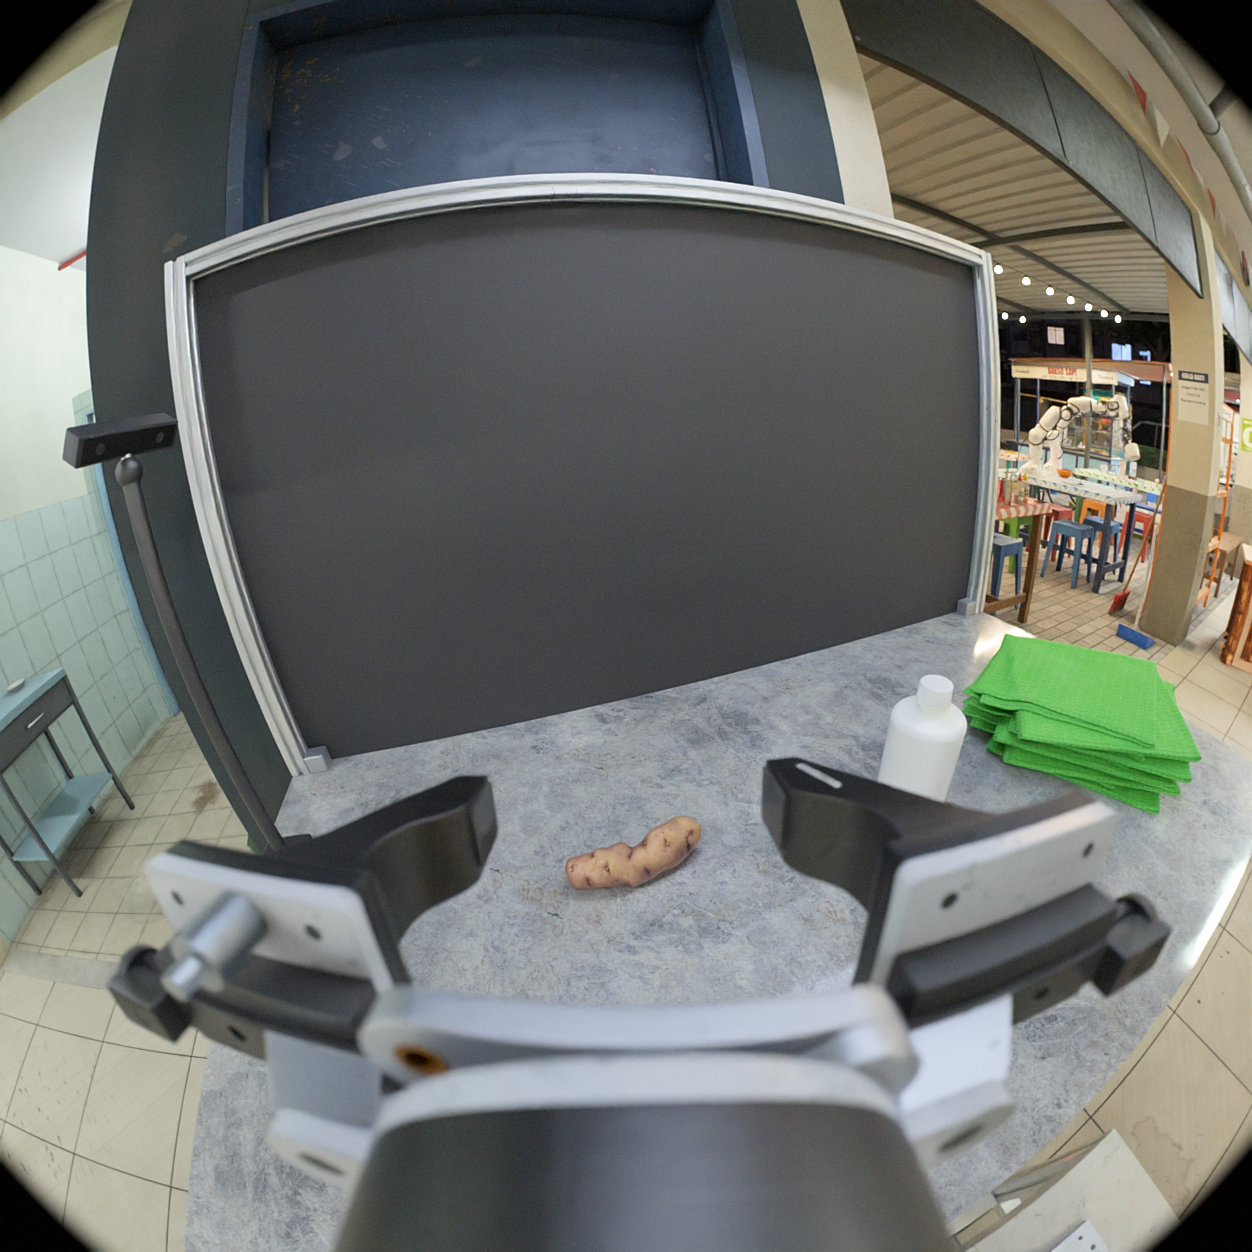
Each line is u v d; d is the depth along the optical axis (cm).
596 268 51.7
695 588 71.1
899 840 6.1
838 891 39.5
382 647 62.0
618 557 66.4
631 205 49.3
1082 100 59.7
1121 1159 16.7
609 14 45.5
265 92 36.5
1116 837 34.2
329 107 43.3
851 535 75.1
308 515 53.4
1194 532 165.5
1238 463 232.2
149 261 39.0
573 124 55.6
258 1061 24.7
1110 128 65.2
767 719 65.8
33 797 116.6
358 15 33.1
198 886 5.3
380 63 41.7
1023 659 55.9
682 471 64.3
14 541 123.2
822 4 42.7
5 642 115.4
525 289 50.8
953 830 6.0
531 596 65.1
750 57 48.0
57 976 73.4
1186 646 186.8
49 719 118.6
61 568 159.2
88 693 172.4
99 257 34.7
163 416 32.3
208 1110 19.0
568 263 50.7
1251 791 28.9
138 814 158.0
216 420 45.5
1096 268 236.0
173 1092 58.5
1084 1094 15.2
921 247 58.4
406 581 59.9
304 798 57.3
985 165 151.5
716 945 36.7
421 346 50.2
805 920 37.4
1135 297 261.9
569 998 33.2
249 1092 21.8
